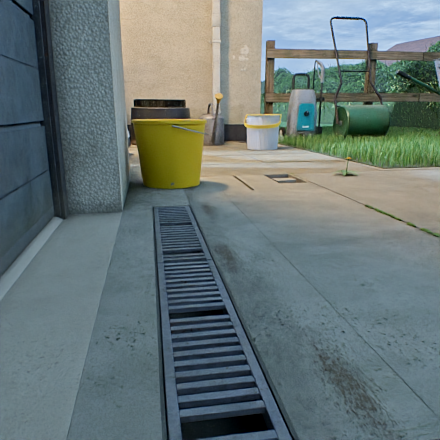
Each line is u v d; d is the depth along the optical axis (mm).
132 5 3679
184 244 927
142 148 1563
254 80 4017
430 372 469
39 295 667
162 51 3815
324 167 2154
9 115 788
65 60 1086
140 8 3696
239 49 3923
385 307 623
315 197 1411
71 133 1134
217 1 3678
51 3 1047
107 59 1102
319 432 382
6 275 723
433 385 446
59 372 470
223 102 4020
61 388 443
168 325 572
